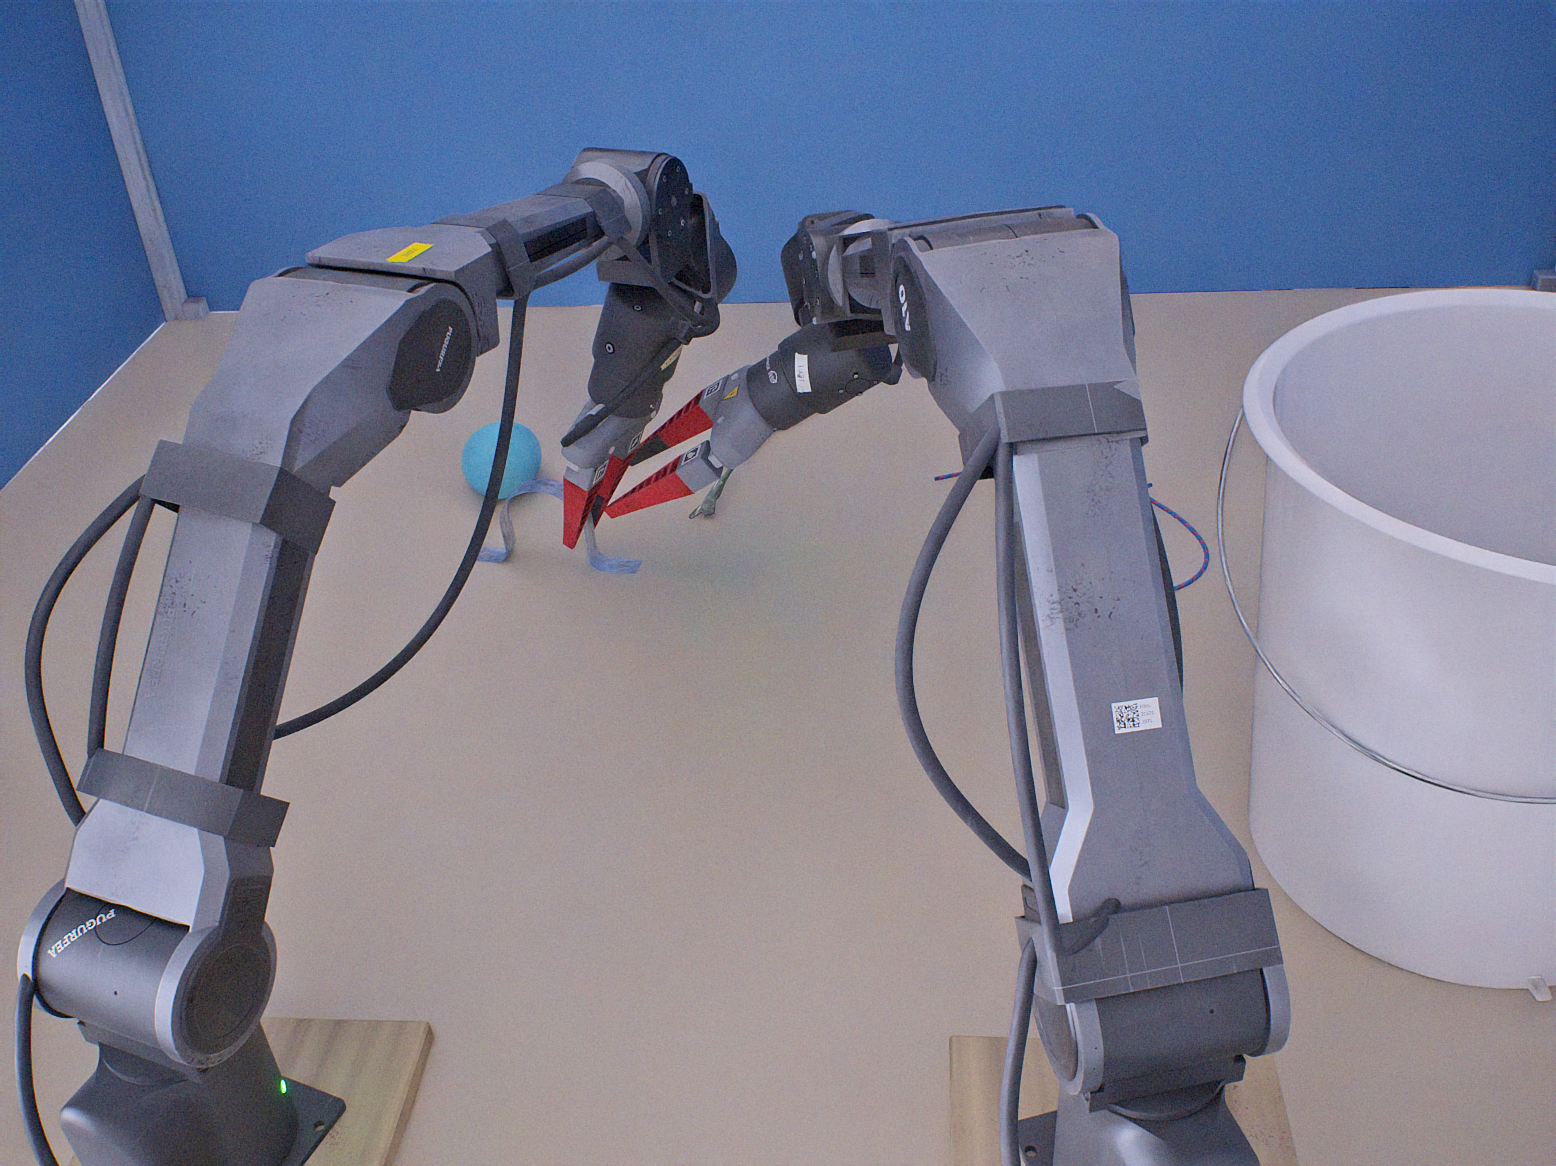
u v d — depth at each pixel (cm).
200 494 59.1
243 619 58.9
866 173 137.7
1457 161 132.9
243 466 59.2
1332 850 72.4
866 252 75.5
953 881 79.9
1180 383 126.4
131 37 135.6
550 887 81.2
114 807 59.2
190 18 134.2
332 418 60.7
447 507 116.0
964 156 136.1
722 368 134.0
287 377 60.7
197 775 58.2
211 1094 60.8
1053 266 57.6
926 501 112.8
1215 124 132.8
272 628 60.1
